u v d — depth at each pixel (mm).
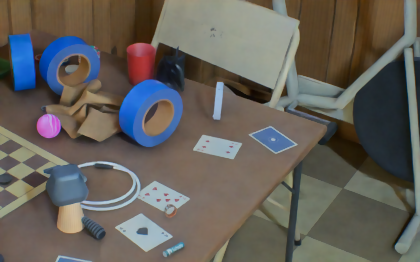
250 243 2528
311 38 2950
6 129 1710
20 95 1833
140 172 1602
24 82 1793
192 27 2230
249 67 2130
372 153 2644
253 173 1616
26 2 2117
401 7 2702
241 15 2142
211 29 2195
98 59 1829
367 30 2813
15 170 1581
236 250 2497
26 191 1525
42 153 1635
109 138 1699
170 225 1467
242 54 2142
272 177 1607
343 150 2997
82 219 1428
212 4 2192
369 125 2607
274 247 2516
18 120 1742
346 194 2766
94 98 1707
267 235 2565
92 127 1670
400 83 2474
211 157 1657
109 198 1526
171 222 1474
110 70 1950
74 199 1398
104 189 1549
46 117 1666
